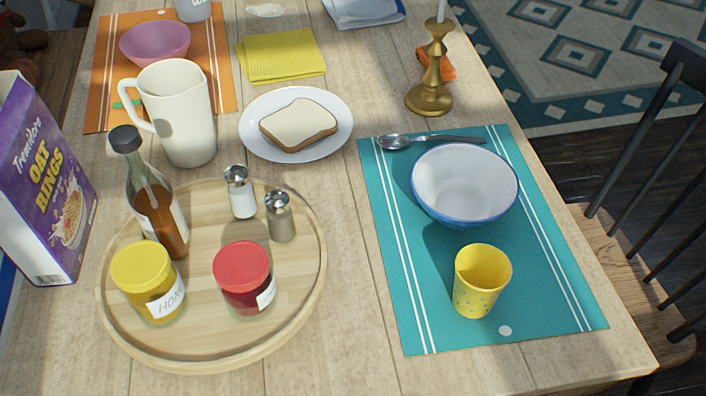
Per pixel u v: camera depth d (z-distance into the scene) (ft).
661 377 4.585
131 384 2.071
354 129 3.035
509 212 2.615
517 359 2.130
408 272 2.390
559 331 2.197
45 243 2.127
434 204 2.614
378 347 2.166
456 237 2.516
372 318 2.252
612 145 6.480
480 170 2.635
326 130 2.915
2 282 3.265
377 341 2.184
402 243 2.495
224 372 2.101
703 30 8.111
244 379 2.082
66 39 5.298
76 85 3.316
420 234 2.529
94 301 2.312
